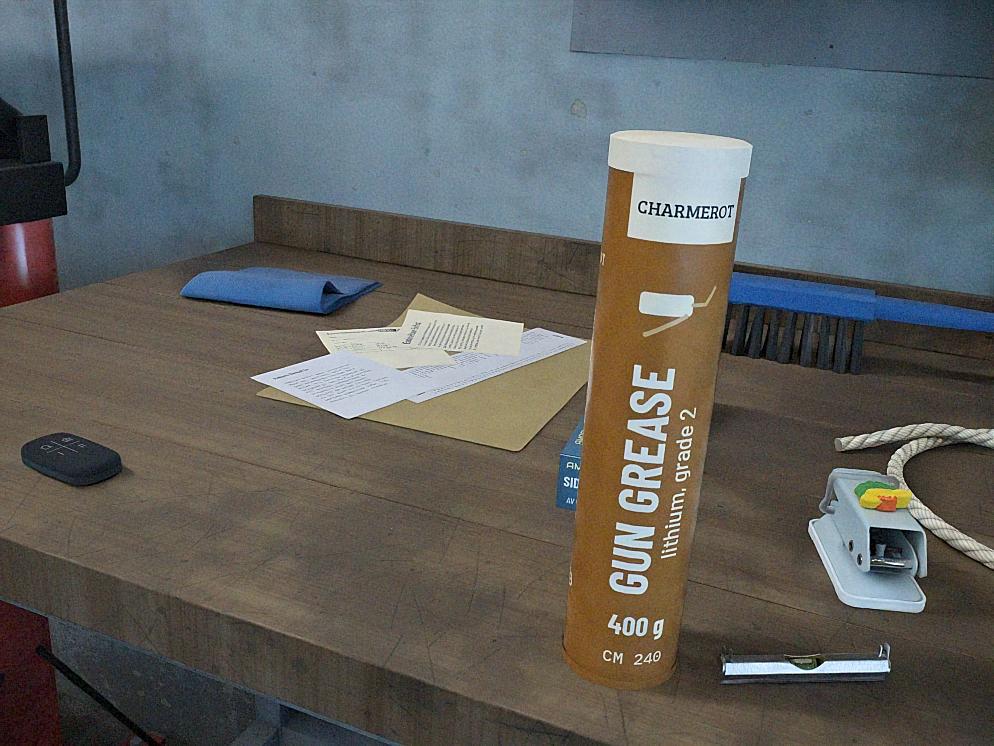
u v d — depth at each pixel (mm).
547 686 411
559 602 474
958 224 906
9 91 1342
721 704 407
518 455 639
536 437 670
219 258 1124
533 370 805
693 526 400
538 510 566
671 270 350
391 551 511
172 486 567
